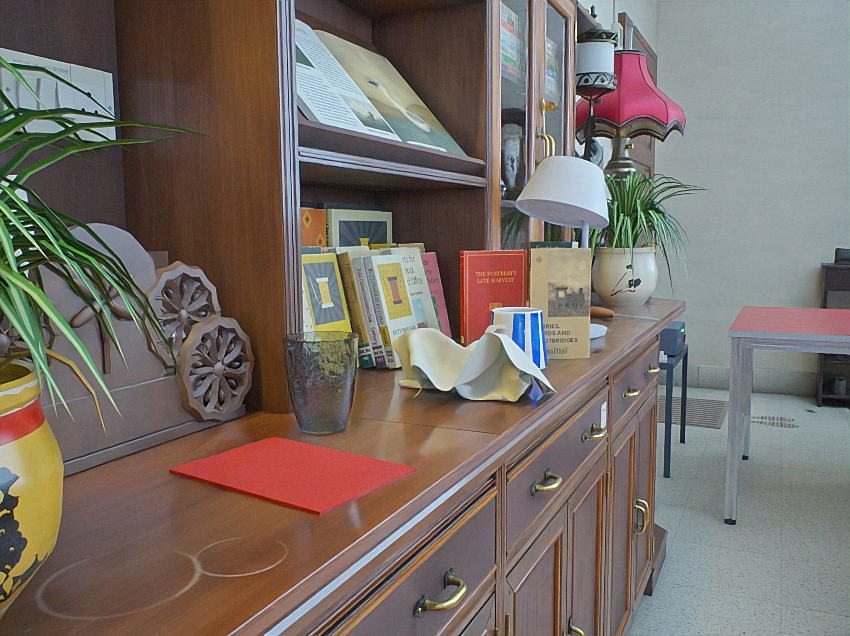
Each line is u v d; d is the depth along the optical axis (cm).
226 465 69.1
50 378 33.2
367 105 118.7
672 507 282.9
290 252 88.4
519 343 114.3
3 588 38.3
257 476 65.9
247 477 65.7
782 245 466.6
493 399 95.6
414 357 94.2
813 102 450.6
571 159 148.0
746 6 460.4
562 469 115.8
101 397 70.2
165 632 40.8
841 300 455.9
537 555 105.2
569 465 119.7
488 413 89.4
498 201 153.2
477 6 143.2
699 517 272.9
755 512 277.3
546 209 154.8
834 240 454.0
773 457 343.9
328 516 57.4
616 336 153.5
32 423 41.0
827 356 449.5
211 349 83.4
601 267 215.4
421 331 100.6
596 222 155.3
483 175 146.5
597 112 253.1
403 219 155.2
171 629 41.1
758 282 474.9
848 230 450.2
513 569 95.7
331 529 54.8
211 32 88.6
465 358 97.0
